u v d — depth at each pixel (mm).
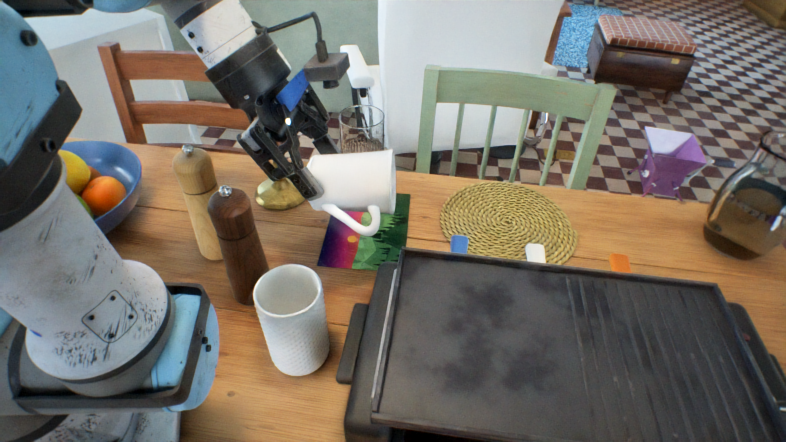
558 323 468
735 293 633
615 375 423
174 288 373
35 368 307
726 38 3605
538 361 435
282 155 446
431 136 937
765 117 2614
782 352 562
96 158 750
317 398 503
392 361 430
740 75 3058
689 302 493
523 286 504
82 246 242
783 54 3395
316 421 484
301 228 707
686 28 3745
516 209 752
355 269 647
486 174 2099
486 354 439
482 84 883
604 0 4253
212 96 2224
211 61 425
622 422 391
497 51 1252
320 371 528
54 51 1191
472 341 449
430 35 1182
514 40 1237
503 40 1231
